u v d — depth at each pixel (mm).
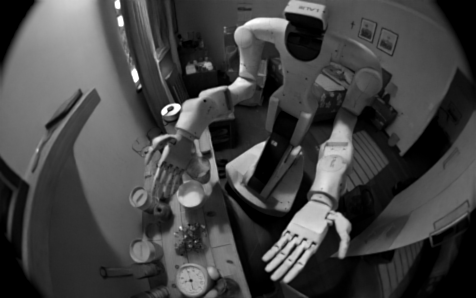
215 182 537
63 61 115
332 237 927
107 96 337
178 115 460
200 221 438
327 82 1555
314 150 1580
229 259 356
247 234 1024
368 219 956
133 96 537
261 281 754
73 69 159
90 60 220
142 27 397
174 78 1004
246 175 891
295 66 410
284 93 530
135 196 388
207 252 369
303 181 1325
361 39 1601
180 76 1209
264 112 2036
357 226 940
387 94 1457
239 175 987
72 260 76
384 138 1739
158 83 662
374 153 1517
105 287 110
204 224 432
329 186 244
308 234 210
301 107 518
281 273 164
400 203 651
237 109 2079
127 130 469
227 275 319
